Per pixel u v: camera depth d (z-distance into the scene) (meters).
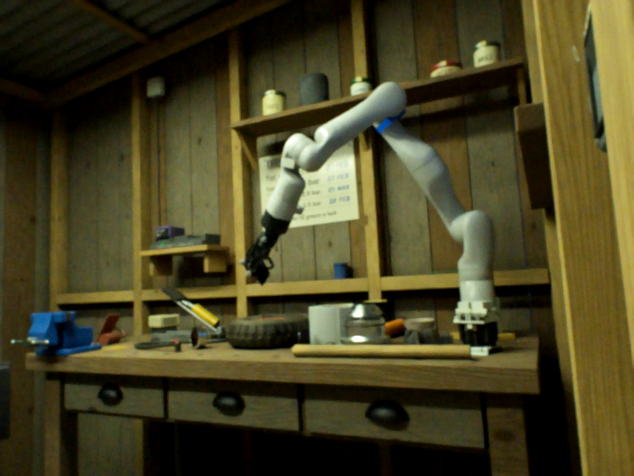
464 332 1.114
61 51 2.164
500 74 1.437
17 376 2.248
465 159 1.640
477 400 0.990
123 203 2.326
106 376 1.447
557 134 0.466
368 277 1.685
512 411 0.950
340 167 1.838
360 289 1.695
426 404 1.034
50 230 2.437
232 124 1.791
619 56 0.096
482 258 1.292
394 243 1.726
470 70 1.426
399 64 1.768
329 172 1.856
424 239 1.680
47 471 1.512
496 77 1.458
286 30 1.994
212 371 1.214
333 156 1.854
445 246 1.647
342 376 1.062
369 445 1.710
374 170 1.722
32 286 2.354
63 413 1.521
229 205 2.052
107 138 2.408
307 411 1.153
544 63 0.475
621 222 0.113
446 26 1.703
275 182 1.959
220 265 1.915
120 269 2.301
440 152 1.678
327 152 1.165
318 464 1.788
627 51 0.089
